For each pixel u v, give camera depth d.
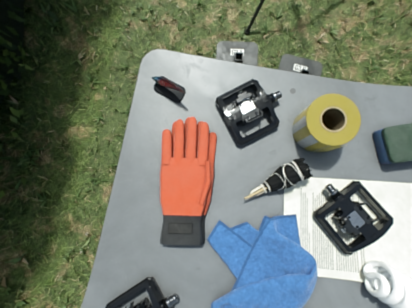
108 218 0.456
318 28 1.285
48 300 1.147
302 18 1.292
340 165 0.464
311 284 0.416
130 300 0.440
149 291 0.417
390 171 0.462
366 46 1.271
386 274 0.429
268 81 0.484
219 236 0.446
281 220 0.448
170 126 0.475
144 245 0.450
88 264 1.160
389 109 0.476
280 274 0.432
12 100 1.237
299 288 0.411
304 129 0.414
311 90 0.481
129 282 0.443
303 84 0.483
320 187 0.459
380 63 1.260
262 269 0.435
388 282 0.394
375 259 0.445
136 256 0.448
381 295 0.394
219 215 0.455
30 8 1.283
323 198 0.457
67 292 1.148
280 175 0.429
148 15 1.299
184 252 0.448
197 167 0.444
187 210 0.435
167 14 1.300
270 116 0.458
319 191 0.458
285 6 1.300
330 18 1.290
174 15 1.299
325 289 0.440
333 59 1.266
